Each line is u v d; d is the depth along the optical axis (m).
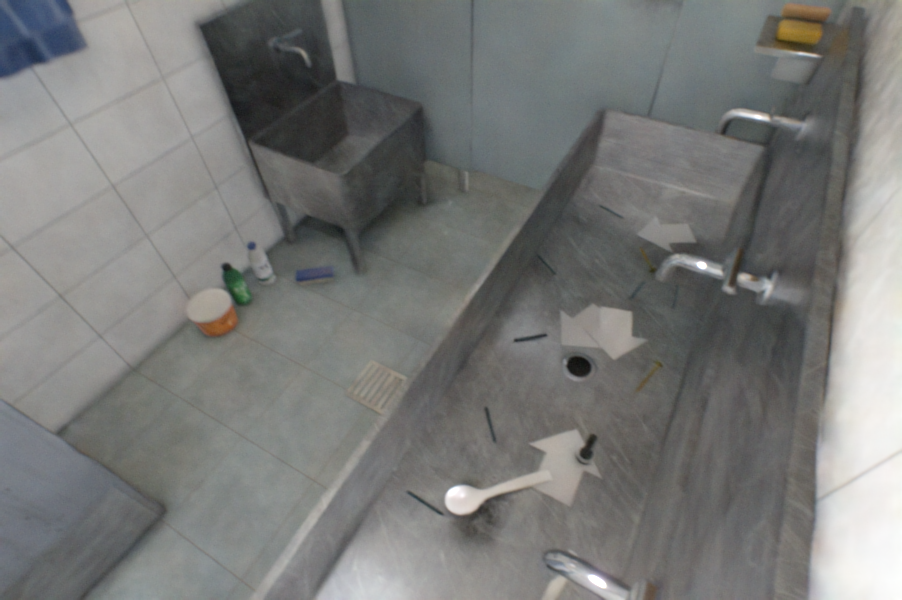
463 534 0.799
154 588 1.320
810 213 0.628
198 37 1.547
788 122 0.913
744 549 0.406
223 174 1.810
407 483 0.855
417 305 1.932
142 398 1.693
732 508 0.470
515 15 1.704
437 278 2.023
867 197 0.550
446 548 0.787
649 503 0.803
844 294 0.500
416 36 1.947
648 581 0.407
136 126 1.479
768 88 1.480
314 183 1.764
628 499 0.829
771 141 1.541
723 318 0.856
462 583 0.755
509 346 1.036
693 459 0.697
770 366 0.531
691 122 1.652
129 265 1.620
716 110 1.590
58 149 1.327
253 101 1.774
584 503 0.826
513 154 2.102
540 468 0.865
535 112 1.916
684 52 1.524
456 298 1.950
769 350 0.557
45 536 1.132
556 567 0.451
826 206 0.585
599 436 0.902
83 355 1.597
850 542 0.328
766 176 1.112
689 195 1.346
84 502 1.185
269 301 1.964
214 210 1.833
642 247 1.219
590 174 1.419
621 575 0.757
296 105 1.959
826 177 0.626
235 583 1.322
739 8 1.386
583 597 0.739
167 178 1.625
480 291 0.931
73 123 1.335
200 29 1.514
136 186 1.545
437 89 2.066
